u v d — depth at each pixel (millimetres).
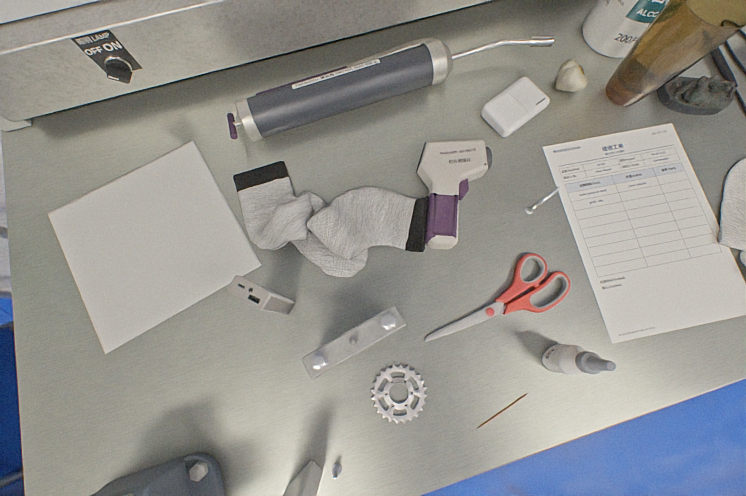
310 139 498
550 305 431
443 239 426
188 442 404
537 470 1155
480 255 458
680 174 485
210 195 476
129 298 442
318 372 324
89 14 393
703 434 1181
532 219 470
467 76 524
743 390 1215
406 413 410
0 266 942
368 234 444
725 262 455
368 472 397
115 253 457
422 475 396
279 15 438
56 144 496
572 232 465
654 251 459
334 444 404
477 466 398
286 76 523
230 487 393
